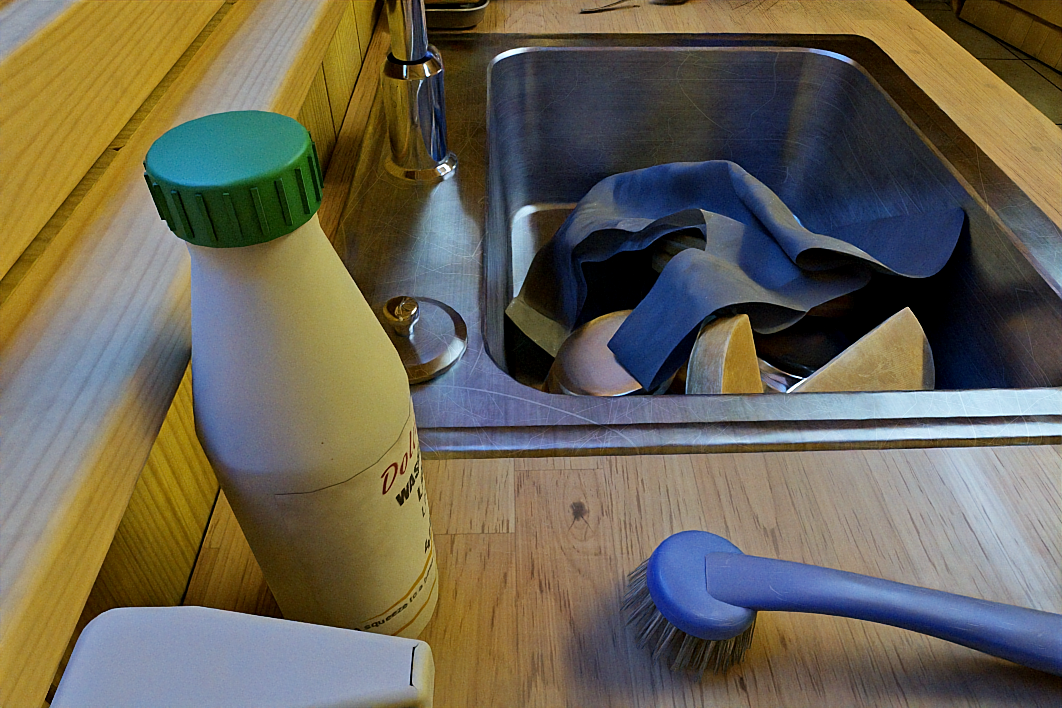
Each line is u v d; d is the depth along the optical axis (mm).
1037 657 253
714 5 809
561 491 331
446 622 285
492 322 464
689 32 747
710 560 266
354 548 215
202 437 191
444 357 381
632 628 284
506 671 271
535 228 784
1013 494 332
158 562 273
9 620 129
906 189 604
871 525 319
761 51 715
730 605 255
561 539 312
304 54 324
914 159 593
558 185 801
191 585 295
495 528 316
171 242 212
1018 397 373
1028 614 262
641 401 368
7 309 189
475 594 293
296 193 154
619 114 752
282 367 172
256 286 162
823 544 312
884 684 269
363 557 220
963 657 276
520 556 306
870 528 318
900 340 506
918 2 3550
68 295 194
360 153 548
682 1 817
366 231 475
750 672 272
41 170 213
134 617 108
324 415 181
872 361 495
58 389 169
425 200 503
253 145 154
